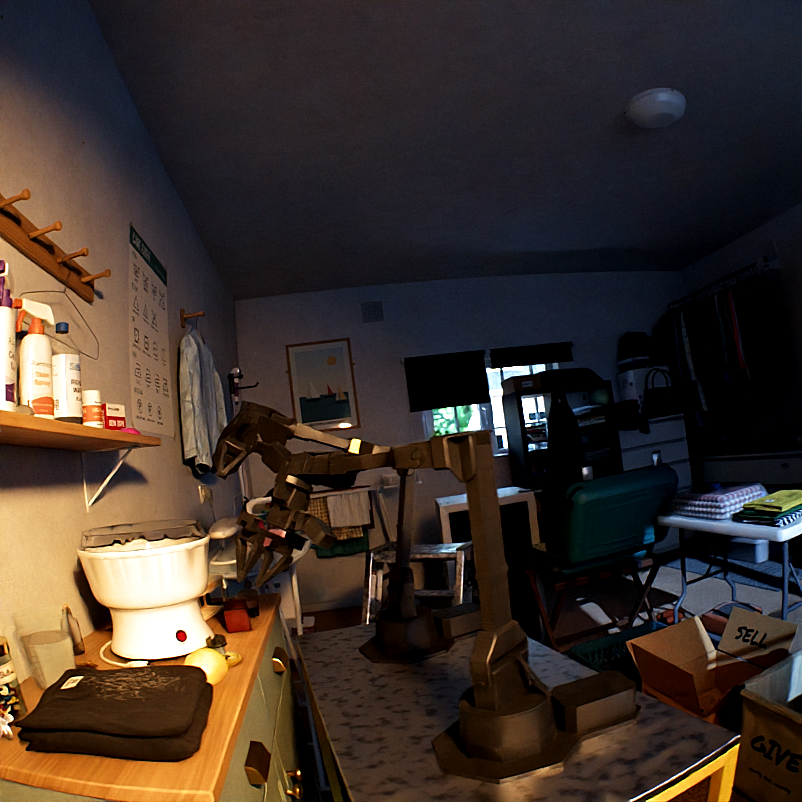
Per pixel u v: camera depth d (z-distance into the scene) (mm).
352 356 4274
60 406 884
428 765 620
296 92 1780
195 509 2224
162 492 1787
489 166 2583
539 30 1540
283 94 1777
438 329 4398
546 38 1585
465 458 674
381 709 823
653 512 2116
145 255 1819
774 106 1895
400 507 1183
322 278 4009
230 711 621
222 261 3333
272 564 1450
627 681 669
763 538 1446
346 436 4197
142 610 819
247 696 700
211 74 1561
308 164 2343
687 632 1641
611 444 4083
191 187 2327
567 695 673
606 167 2651
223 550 1784
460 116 2098
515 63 1739
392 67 1715
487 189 2852
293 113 1916
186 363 2078
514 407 3999
